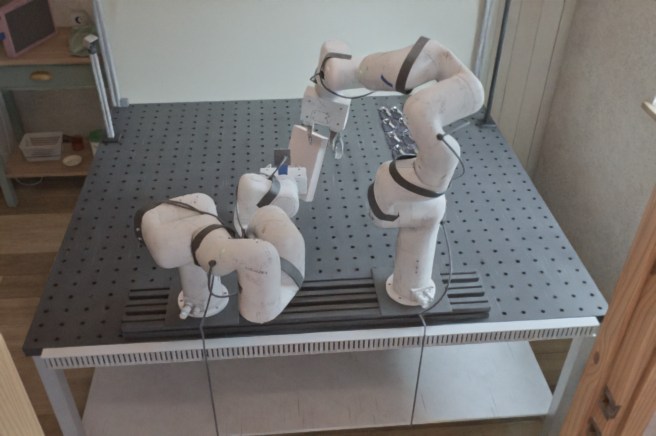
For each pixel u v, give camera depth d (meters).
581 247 2.645
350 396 2.046
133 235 1.920
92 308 1.676
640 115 2.177
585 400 1.131
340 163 2.251
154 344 1.583
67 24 3.091
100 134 3.211
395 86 1.315
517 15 2.612
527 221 1.991
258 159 2.268
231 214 2.008
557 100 2.816
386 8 2.456
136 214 1.411
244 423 1.963
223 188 2.122
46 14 2.933
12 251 2.964
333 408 2.009
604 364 1.059
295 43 2.508
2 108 3.324
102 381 2.086
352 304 1.638
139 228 1.408
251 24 2.448
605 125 2.412
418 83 1.326
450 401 2.034
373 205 1.447
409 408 2.011
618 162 2.330
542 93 2.836
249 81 2.587
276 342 1.591
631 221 2.260
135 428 1.946
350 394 2.052
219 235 1.303
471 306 1.635
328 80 1.537
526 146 2.996
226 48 2.497
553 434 2.001
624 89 2.270
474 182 2.162
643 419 1.058
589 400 1.116
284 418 1.978
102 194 2.089
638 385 1.021
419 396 2.048
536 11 2.608
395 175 1.357
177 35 2.449
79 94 3.310
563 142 2.773
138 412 1.992
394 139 2.387
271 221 1.371
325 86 1.572
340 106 1.683
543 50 2.713
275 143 2.357
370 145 2.351
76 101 3.332
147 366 2.136
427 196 1.392
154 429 1.944
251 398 2.037
